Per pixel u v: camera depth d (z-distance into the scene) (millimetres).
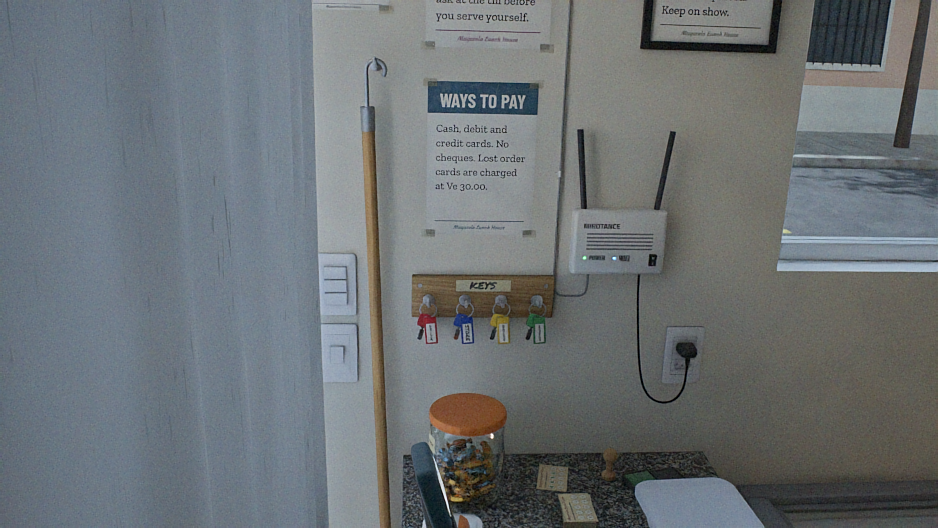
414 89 1415
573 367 1593
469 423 1408
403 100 1419
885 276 1579
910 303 1600
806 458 1691
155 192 258
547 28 1397
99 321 214
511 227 1499
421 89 1415
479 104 1428
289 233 667
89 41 214
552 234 1509
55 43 180
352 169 1449
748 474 1694
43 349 167
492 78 1418
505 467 1586
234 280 378
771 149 1488
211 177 346
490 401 1487
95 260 213
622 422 1637
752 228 1531
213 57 341
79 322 192
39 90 168
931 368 1647
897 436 1691
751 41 1421
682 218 1516
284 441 583
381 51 1392
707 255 1541
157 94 254
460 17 1382
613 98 1441
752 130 1475
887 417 1675
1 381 151
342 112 1418
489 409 1458
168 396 275
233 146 438
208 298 350
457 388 1591
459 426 1397
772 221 1529
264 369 510
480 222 1492
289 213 665
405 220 1483
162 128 259
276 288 548
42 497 166
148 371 263
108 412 219
